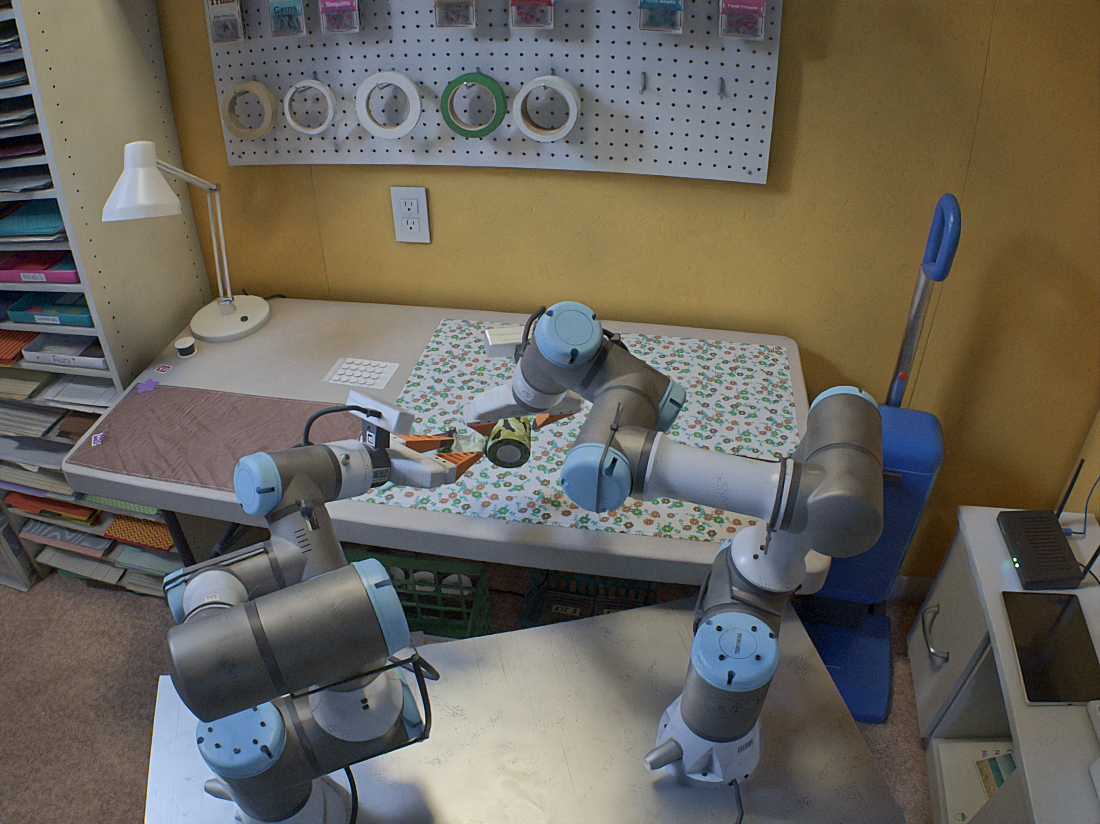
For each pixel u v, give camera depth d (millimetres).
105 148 1211
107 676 1622
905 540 1424
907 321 1316
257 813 684
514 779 832
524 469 1138
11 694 1542
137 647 1703
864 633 1646
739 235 1368
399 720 702
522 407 873
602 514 1060
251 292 1622
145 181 1095
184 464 1145
